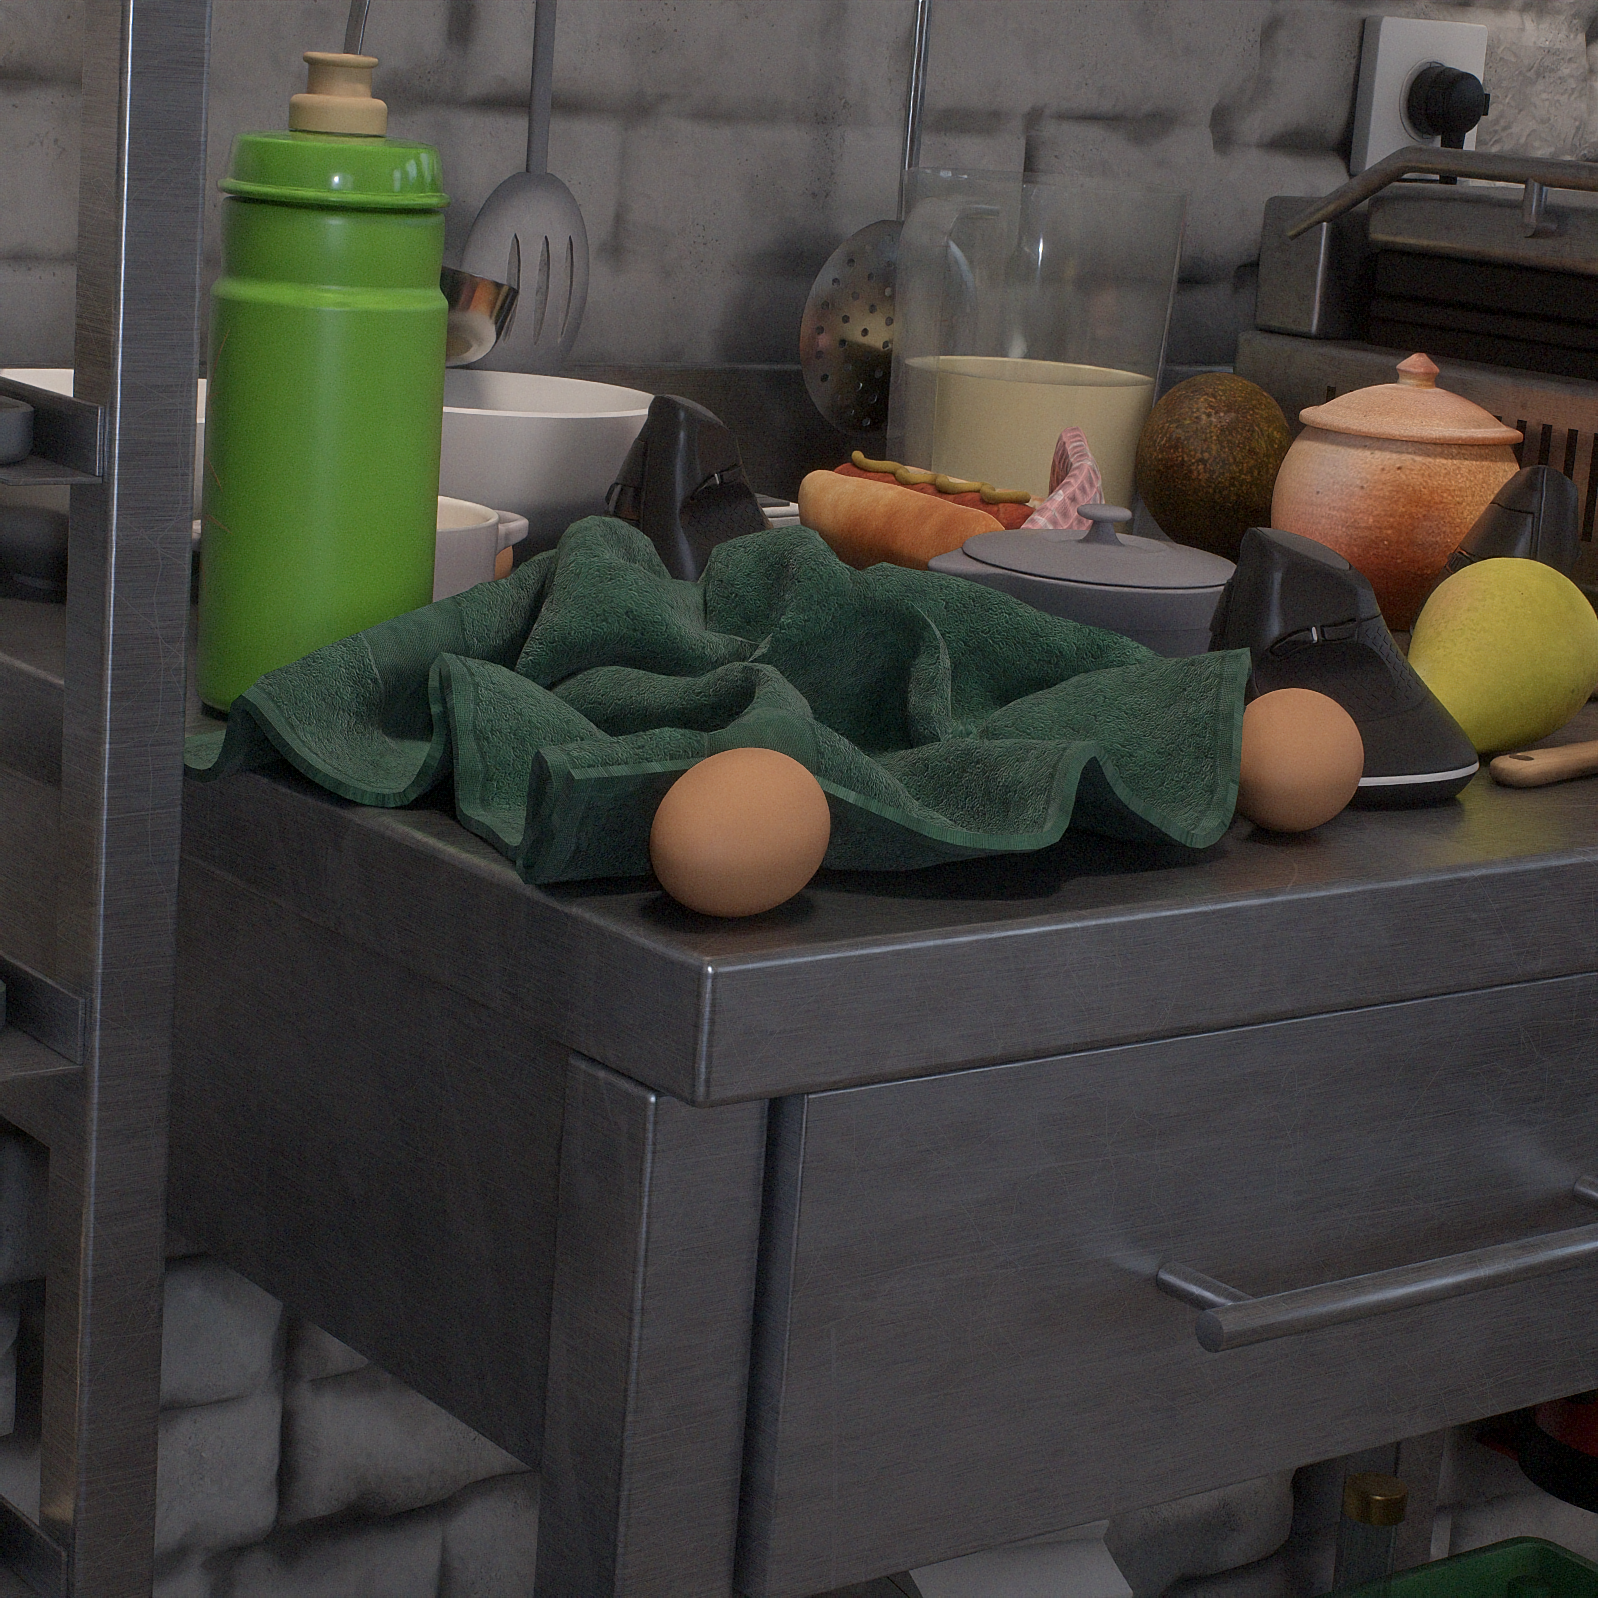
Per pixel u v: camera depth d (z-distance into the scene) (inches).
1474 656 46.28
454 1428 66.86
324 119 42.37
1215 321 72.71
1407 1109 41.70
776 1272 36.53
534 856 36.66
